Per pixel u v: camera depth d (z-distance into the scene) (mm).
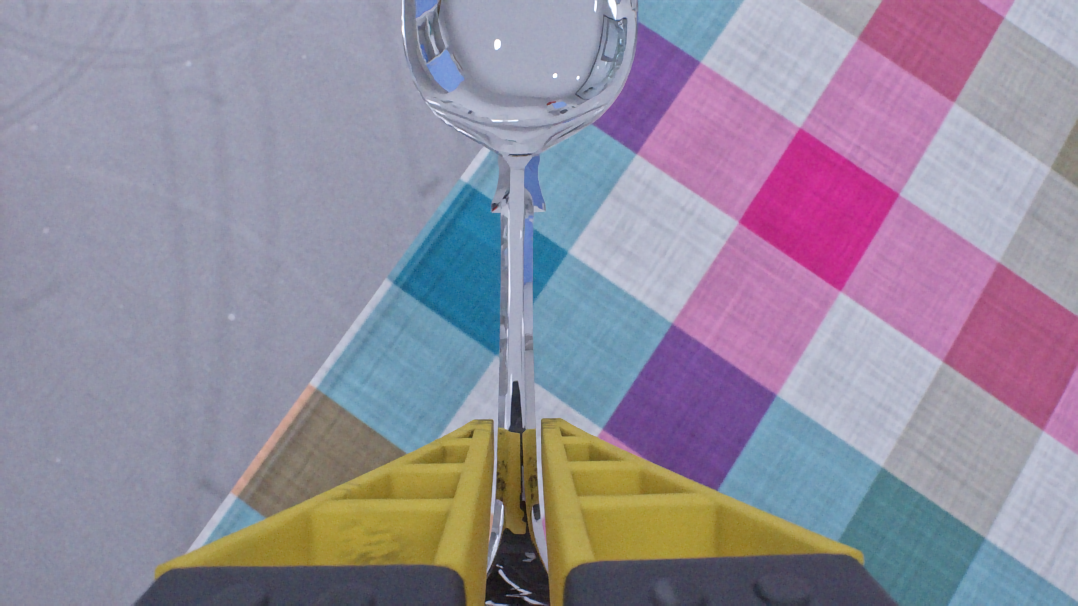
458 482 85
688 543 77
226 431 988
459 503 77
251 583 56
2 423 978
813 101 277
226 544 64
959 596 250
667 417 256
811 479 255
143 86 1060
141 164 1041
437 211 265
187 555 61
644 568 59
